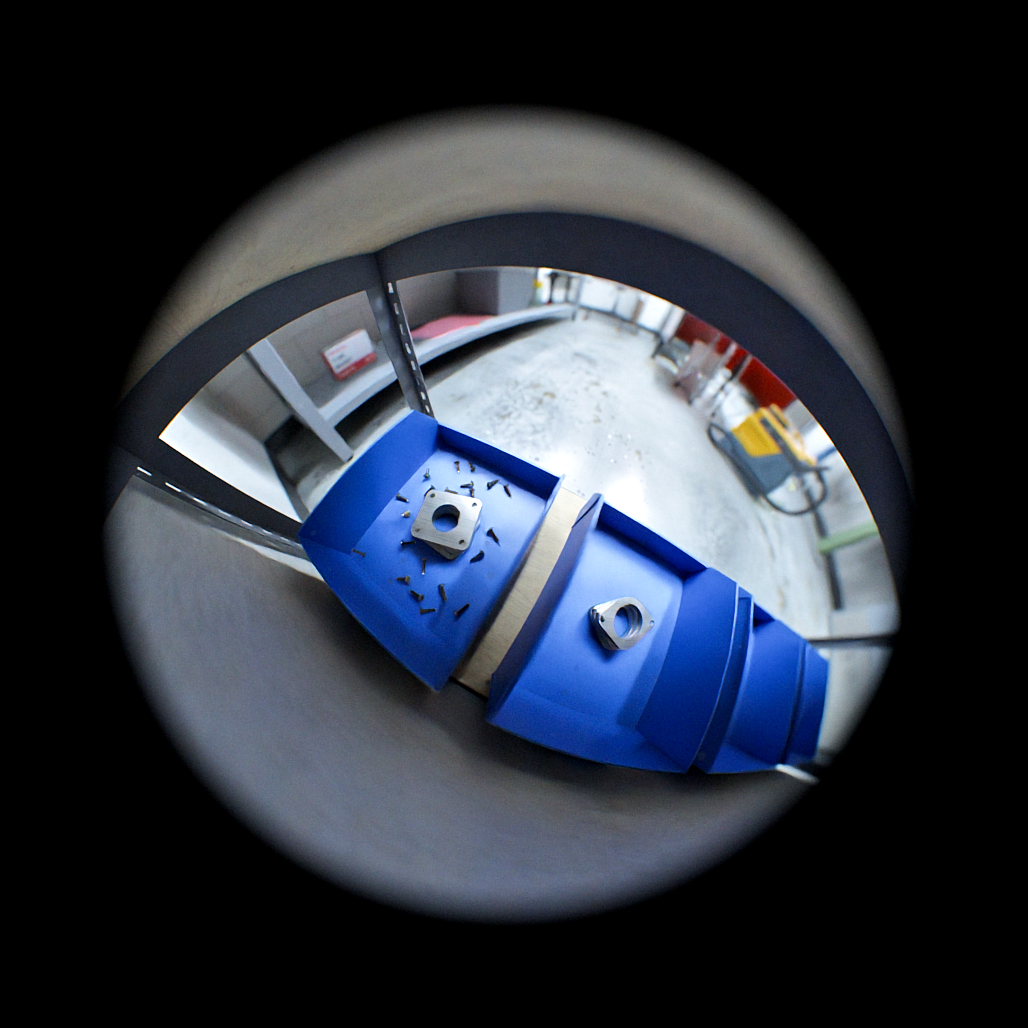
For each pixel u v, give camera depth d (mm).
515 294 833
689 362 923
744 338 58
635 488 544
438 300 875
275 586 137
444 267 122
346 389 477
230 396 271
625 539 338
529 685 231
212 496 91
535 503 364
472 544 325
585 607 285
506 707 158
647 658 242
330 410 424
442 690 207
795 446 318
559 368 878
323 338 507
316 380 560
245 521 140
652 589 296
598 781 106
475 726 163
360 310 560
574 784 100
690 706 136
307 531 202
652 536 292
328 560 212
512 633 270
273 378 213
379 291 157
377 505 326
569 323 1515
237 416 335
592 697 219
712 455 679
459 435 368
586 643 259
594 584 301
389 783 51
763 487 505
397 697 145
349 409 456
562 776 112
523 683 232
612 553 326
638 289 83
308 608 163
